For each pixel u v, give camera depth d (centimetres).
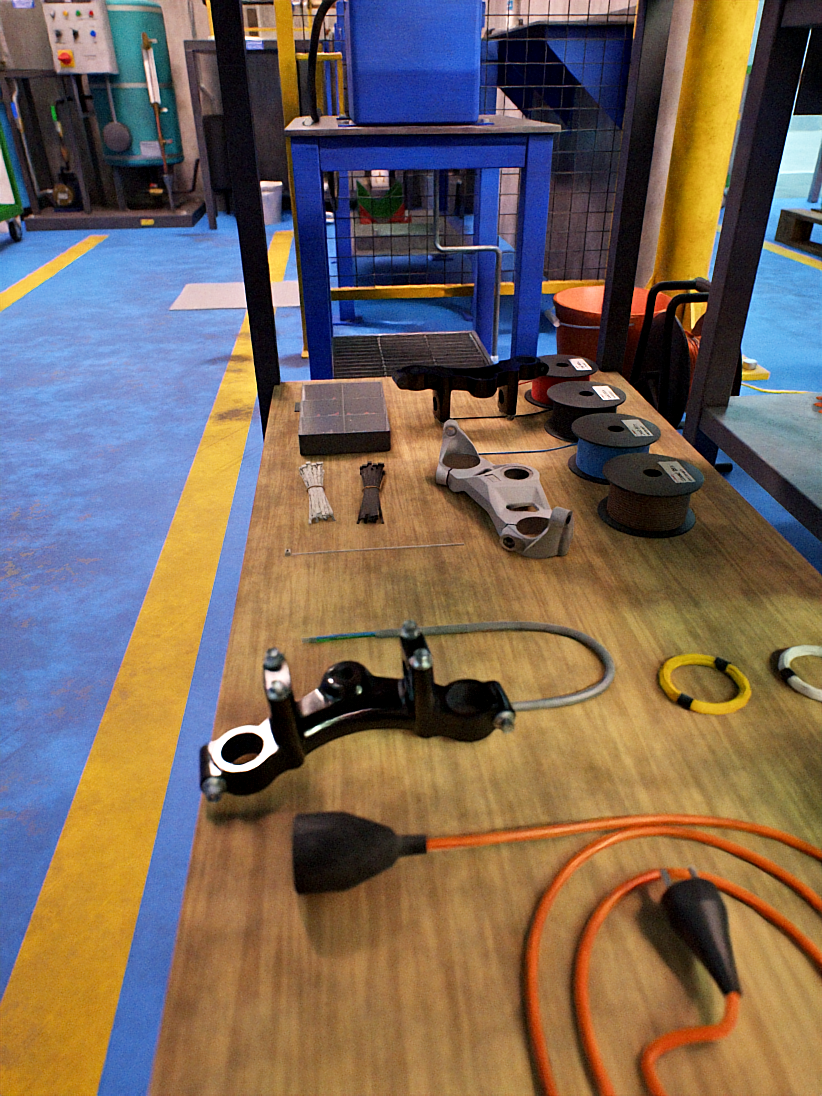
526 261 156.5
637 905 48.6
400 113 143.1
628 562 83.3
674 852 51.9
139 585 119.3
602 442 97.2
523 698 65.0
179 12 417.5
